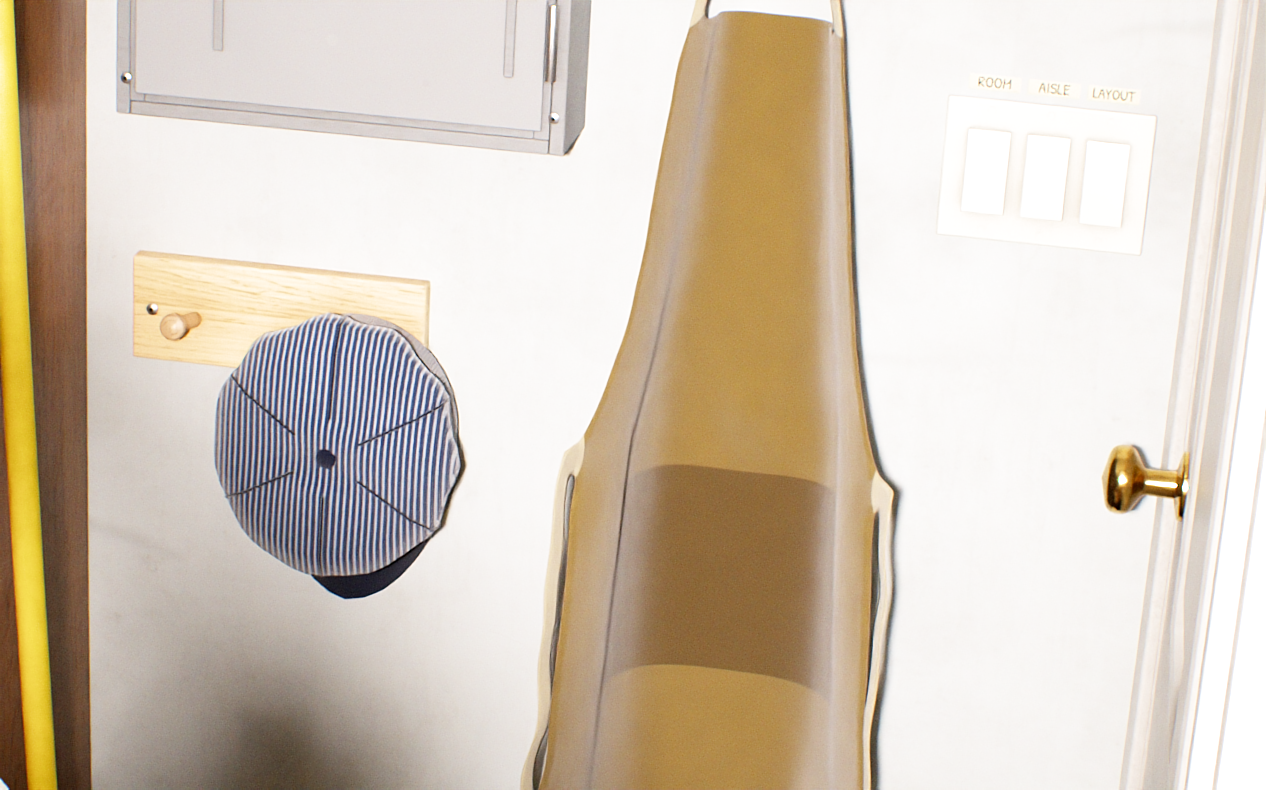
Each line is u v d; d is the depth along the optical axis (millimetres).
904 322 2411
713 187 2387
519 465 2509
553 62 2284
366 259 2471
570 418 2487
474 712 2594
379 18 2300
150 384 2542
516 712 2587
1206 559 1909
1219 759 1411
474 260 2455
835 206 2307
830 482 2447
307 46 2317
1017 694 2503
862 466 2314
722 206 2395
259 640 2606
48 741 2329
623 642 2508
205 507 2572
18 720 2464
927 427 2438
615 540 2403
